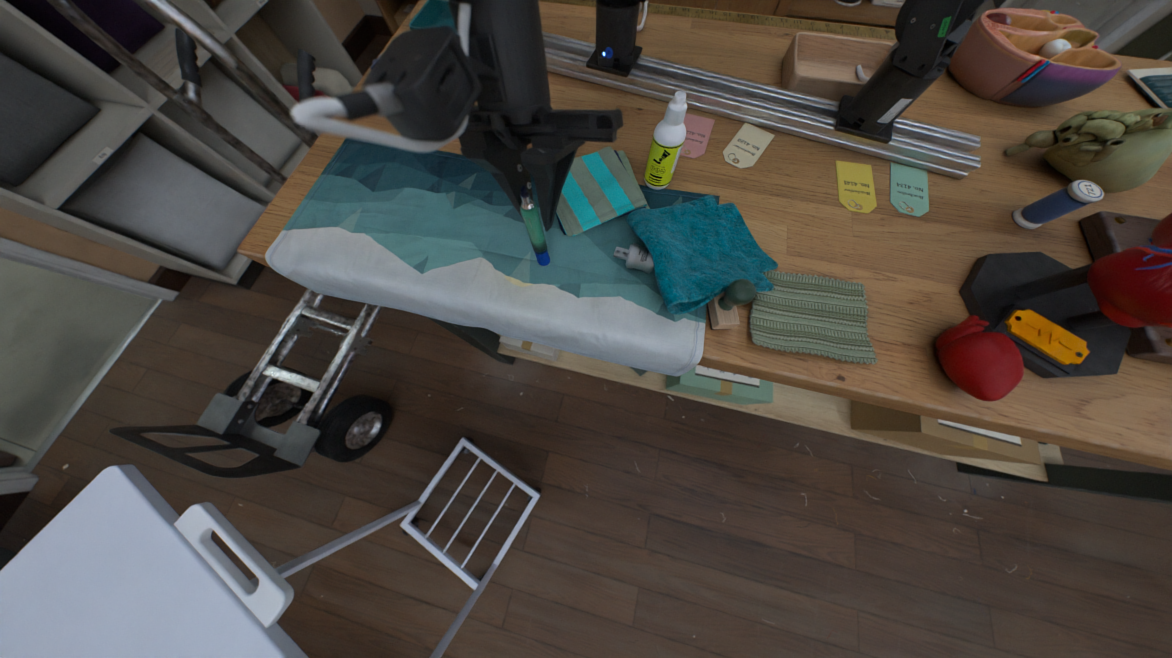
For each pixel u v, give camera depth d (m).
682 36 0.455
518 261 0.327
